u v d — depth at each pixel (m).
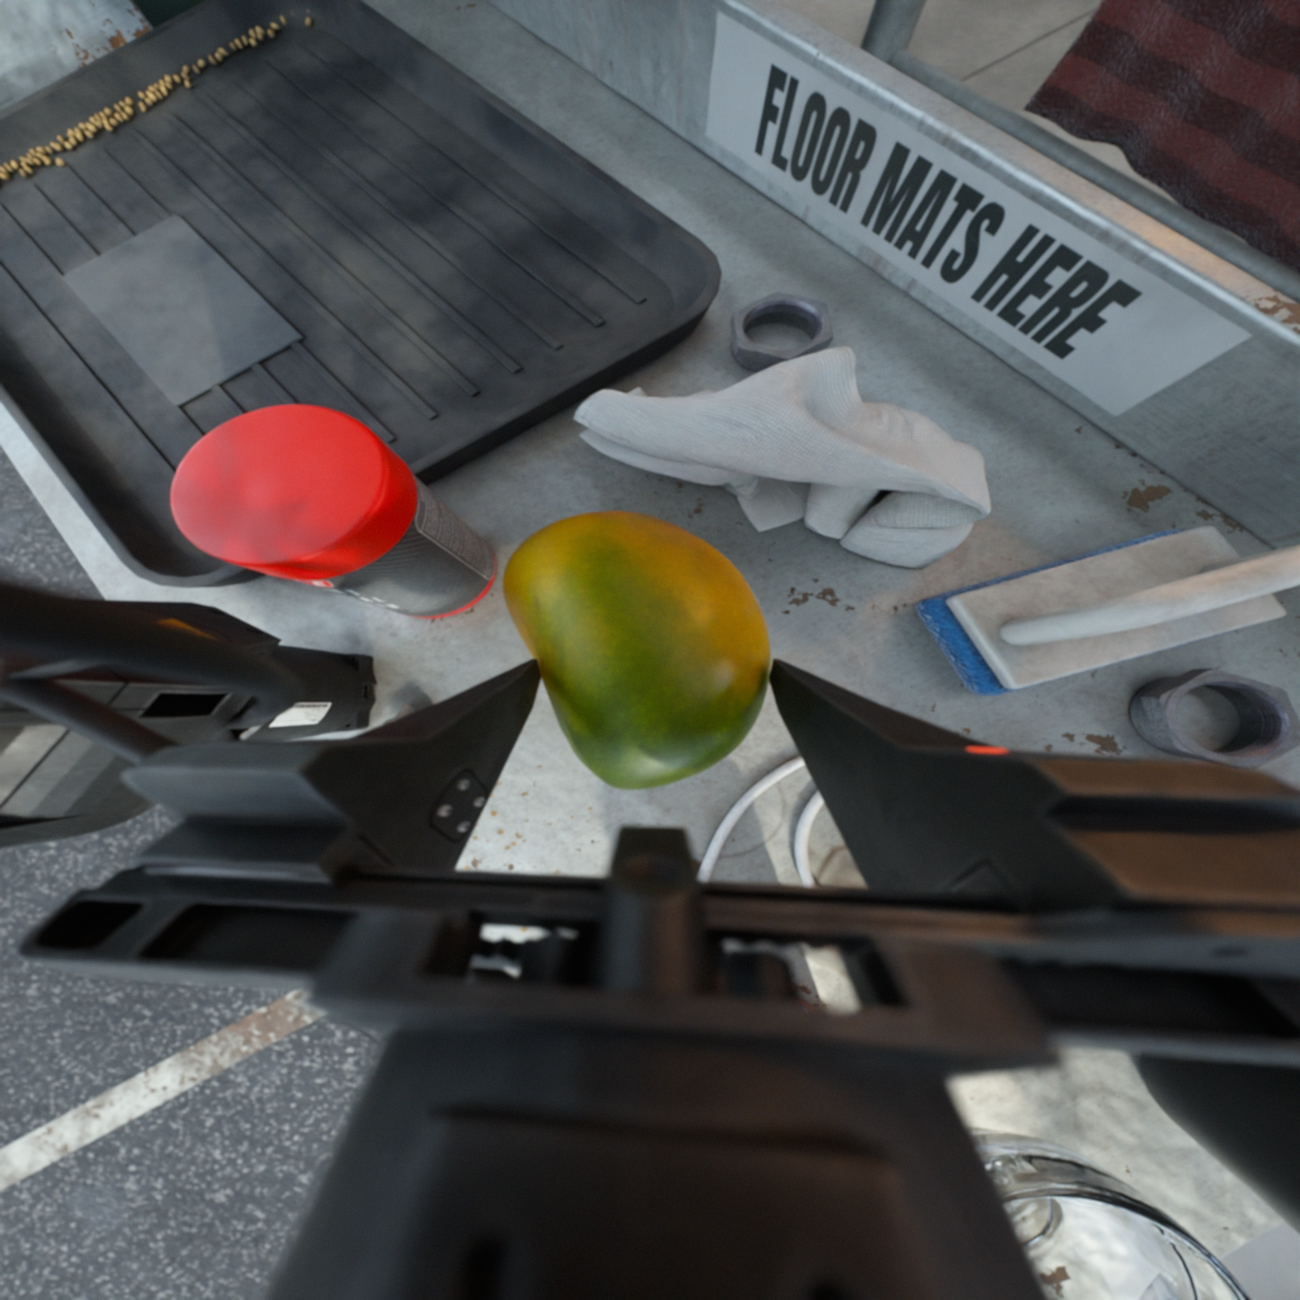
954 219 0.189
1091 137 0.316
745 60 0.204
